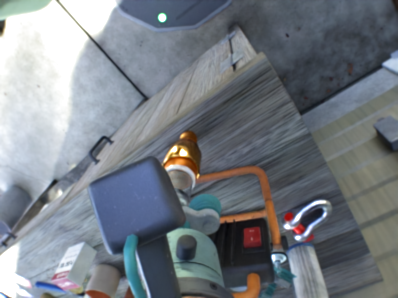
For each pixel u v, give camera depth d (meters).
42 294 0.814
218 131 0.358
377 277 0.461
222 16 0.996
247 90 0.317
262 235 0.320
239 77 0.308
